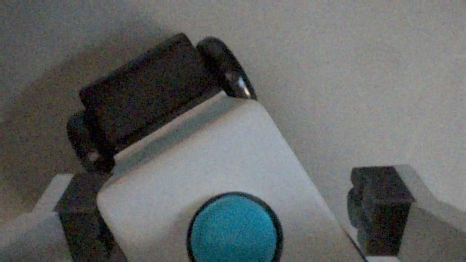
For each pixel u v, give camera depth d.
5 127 0.168
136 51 0.176
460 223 0.080
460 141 0.179
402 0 0.186
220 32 0.179
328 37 0.182
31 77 0.172
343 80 0.180
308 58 0.180
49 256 0.087
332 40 0.182
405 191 0.090
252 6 0.181
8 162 0.167
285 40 0.180
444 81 0.182
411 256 0.091
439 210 0.084
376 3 0.185
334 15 0.183
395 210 0.088
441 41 0.185
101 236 0.093
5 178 0.166
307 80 0.179
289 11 0.182
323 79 0.179
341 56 0.181
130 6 0.178
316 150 0.175
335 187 0.173
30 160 0.167
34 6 0.175
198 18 0.179
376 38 0.183
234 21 0.180
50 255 0.087
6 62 0.172
